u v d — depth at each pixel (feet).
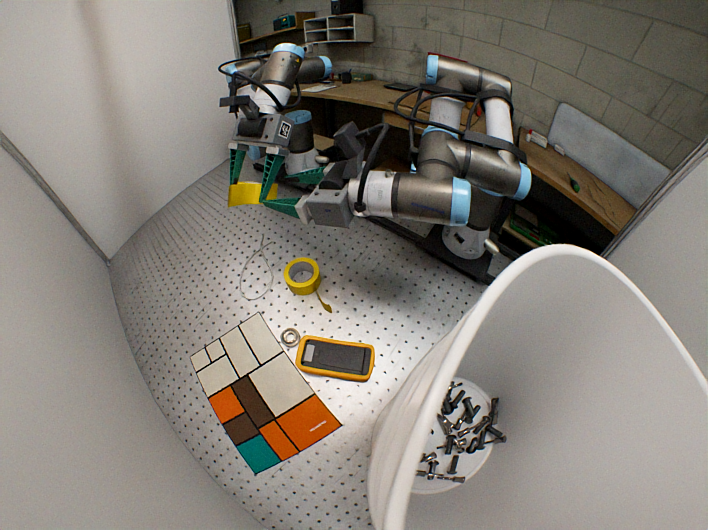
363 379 1.261
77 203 1.323
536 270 0.439
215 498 0.674
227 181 2.705
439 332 1.513
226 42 1.828
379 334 1.532
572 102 2.197
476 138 0.923
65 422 0.315
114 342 1.148
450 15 2.519
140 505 0.317
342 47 4.561
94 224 1.633
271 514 0.737
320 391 1.342
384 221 2.063
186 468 0.750
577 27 1.235
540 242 3.286
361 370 1.289
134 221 2.196
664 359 0.204
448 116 1.192
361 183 0.867
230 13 1.499
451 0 2.219
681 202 0.381
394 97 3.669
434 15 2.704
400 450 0.292
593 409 0.402
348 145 0.848
